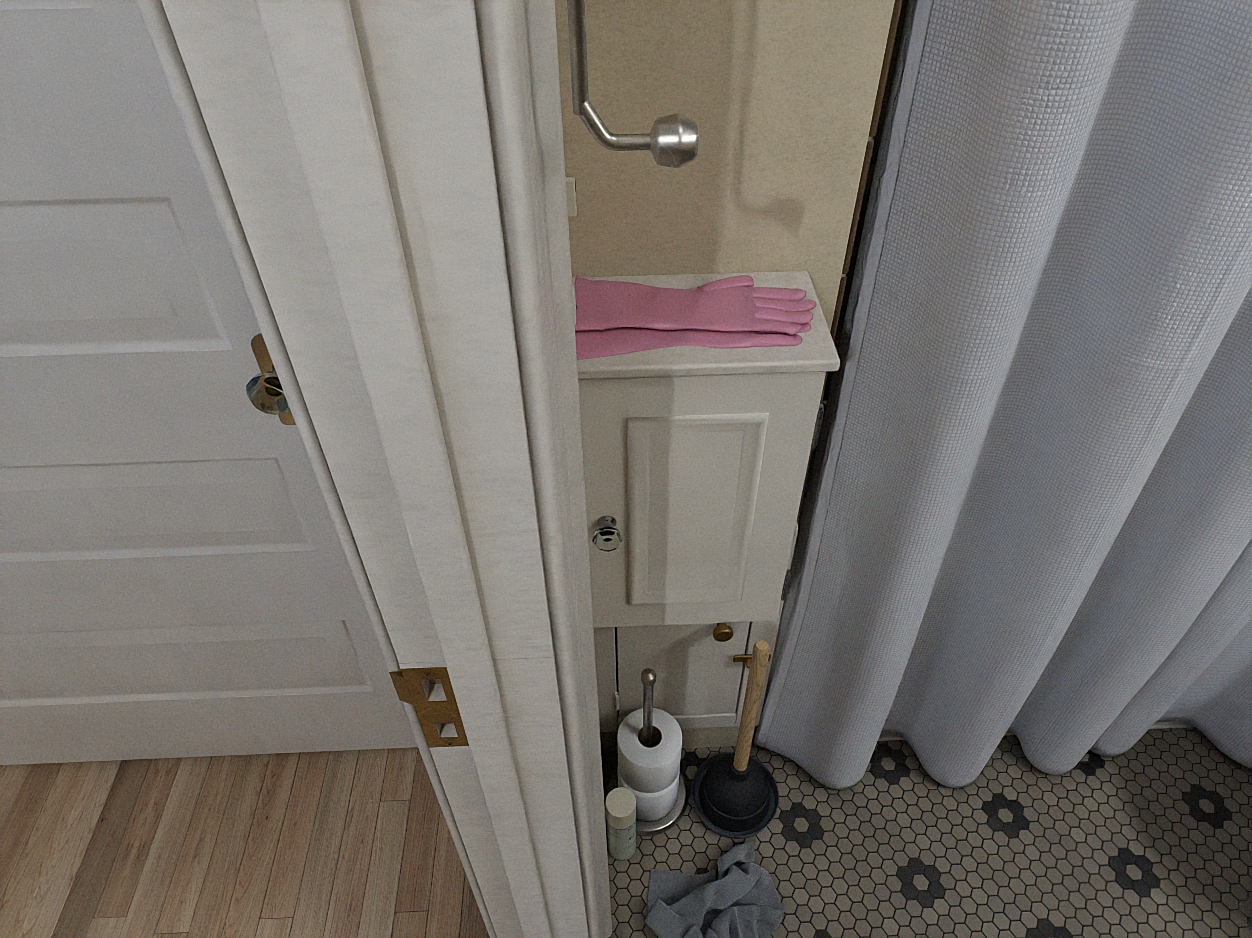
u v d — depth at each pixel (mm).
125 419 1052
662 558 1013
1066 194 817
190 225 875
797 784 1622
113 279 917
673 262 908
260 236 400
